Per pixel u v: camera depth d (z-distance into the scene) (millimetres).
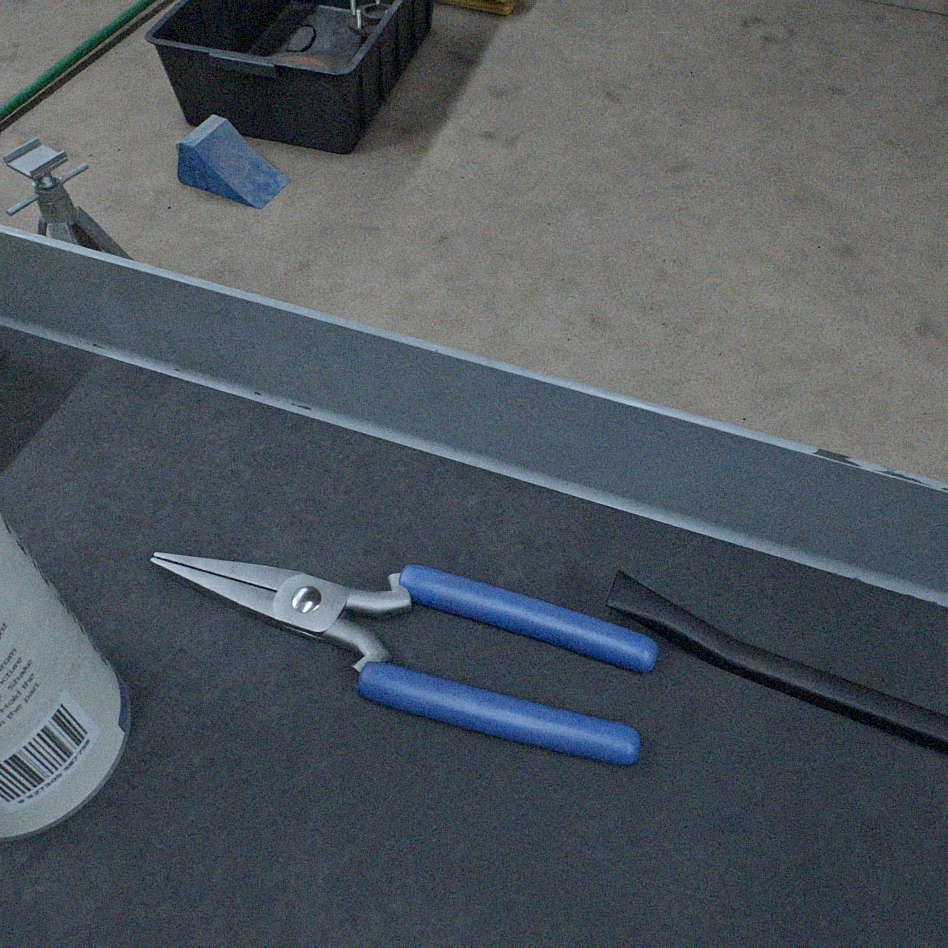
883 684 314
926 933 265
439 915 265
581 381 1488
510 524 352
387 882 270
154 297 364
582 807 285
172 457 368
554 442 347
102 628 319
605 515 355
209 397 388
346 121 1801
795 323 1589
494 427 352
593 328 1568
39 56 2082
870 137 1965
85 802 281
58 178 1378
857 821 285
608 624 315
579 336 1554
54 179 1376
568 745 290
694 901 269
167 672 310
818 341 1563
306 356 359
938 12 2338
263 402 389
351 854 275
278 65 1712
